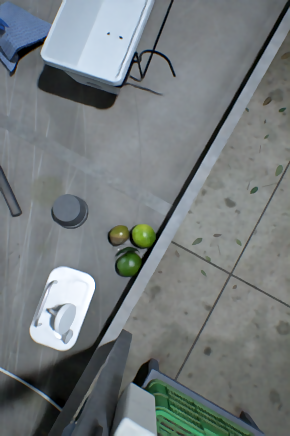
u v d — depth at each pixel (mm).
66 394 787
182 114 887
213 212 1567
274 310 1498
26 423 779
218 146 800
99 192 858
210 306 1504
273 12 928
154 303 1508
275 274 1521
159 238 769
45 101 897
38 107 895
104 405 377
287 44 1689
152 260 762
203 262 1533
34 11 937
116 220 847
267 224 1555
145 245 797
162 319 1497
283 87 1655
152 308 1505
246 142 1615
